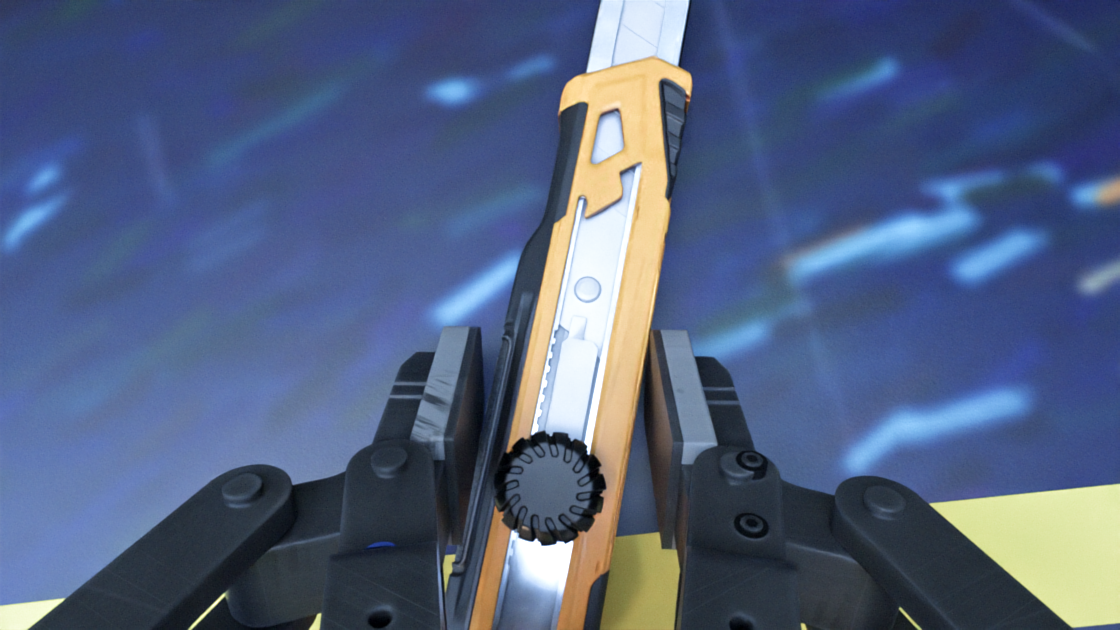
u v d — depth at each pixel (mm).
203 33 182
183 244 169
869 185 166
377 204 169
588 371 145
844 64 173
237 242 168
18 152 176
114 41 182
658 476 128
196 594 87
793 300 160
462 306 163
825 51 174
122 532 153
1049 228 162
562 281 150
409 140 173
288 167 172
